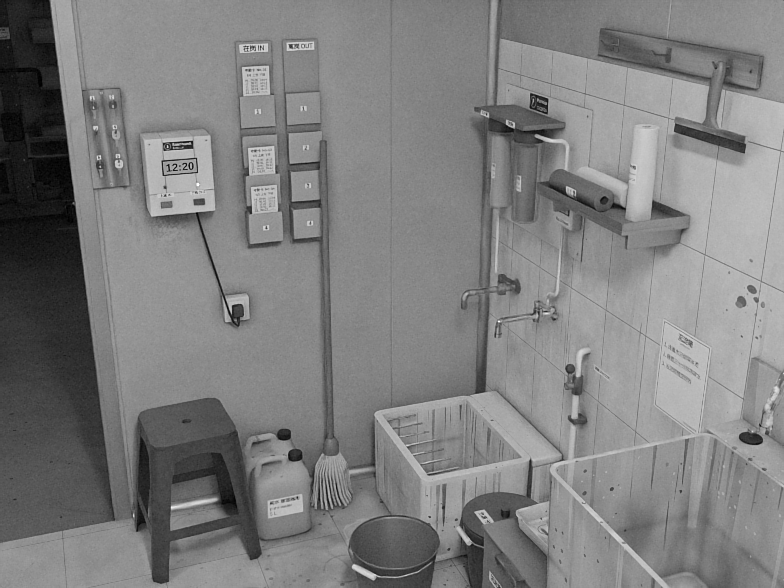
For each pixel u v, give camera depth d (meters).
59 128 8.055
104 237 2.999
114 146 2.902
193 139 2.881
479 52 3.225
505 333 3.450
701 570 2.273
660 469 2.172
